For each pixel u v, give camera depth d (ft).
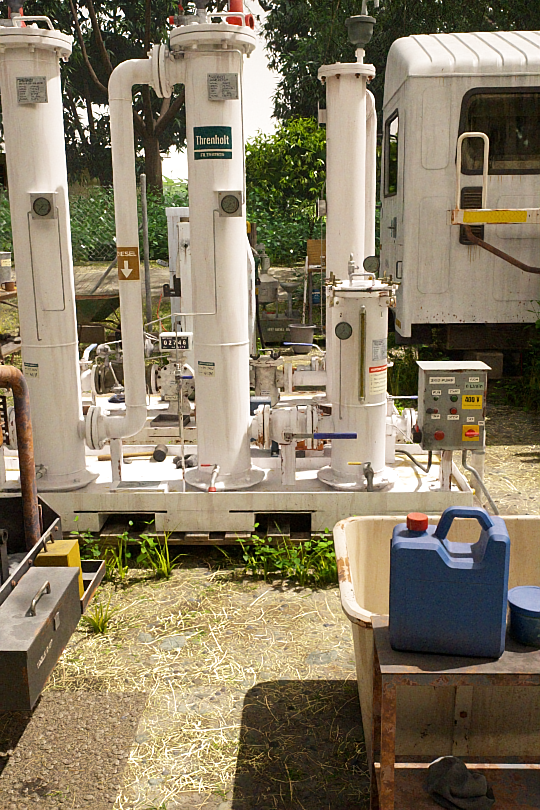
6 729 7.173
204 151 10.018
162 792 6.369
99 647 8.564
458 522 7.653
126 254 10.535
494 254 18.667
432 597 5.022
